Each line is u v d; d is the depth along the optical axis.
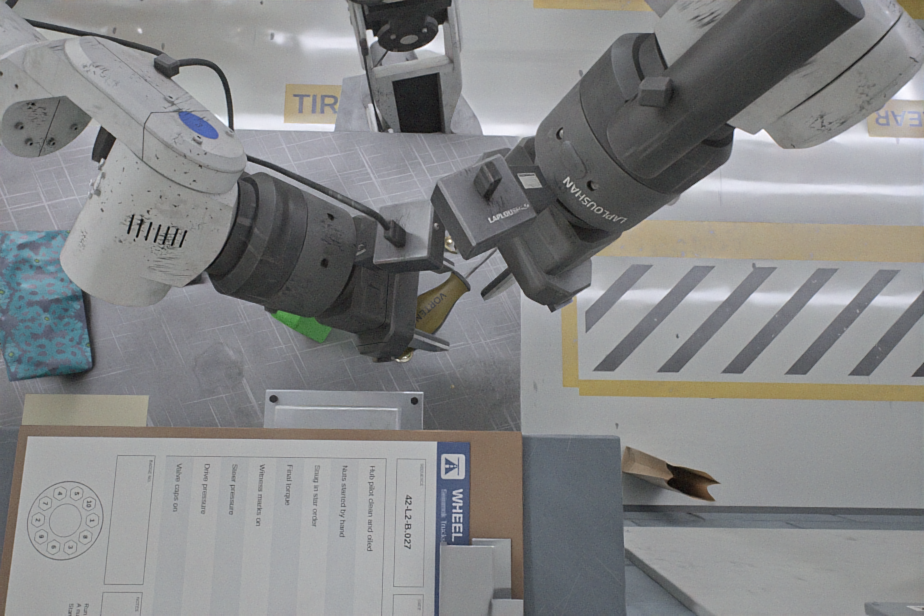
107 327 0.777
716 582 0.871
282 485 0.342
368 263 0.383
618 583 0.340
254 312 0.784
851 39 0.218
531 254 0.368
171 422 0.759
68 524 0.336
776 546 1.096
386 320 0.425
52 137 0.341
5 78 0.290
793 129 0.245
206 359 0.773
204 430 0.347
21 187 0.807
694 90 0.220
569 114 0.298
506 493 0.344
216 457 0.344
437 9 0.820
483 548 0.329
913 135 1.821
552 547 0.343
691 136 0.235
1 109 0.297
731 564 0.969
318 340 0.750
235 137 0.334
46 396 0.760
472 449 0.348
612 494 0.348
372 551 0.337
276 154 0.822
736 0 0.225
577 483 0.349
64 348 0.746
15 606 0.328
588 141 0.288
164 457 0.343
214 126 0.326
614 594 0.339
